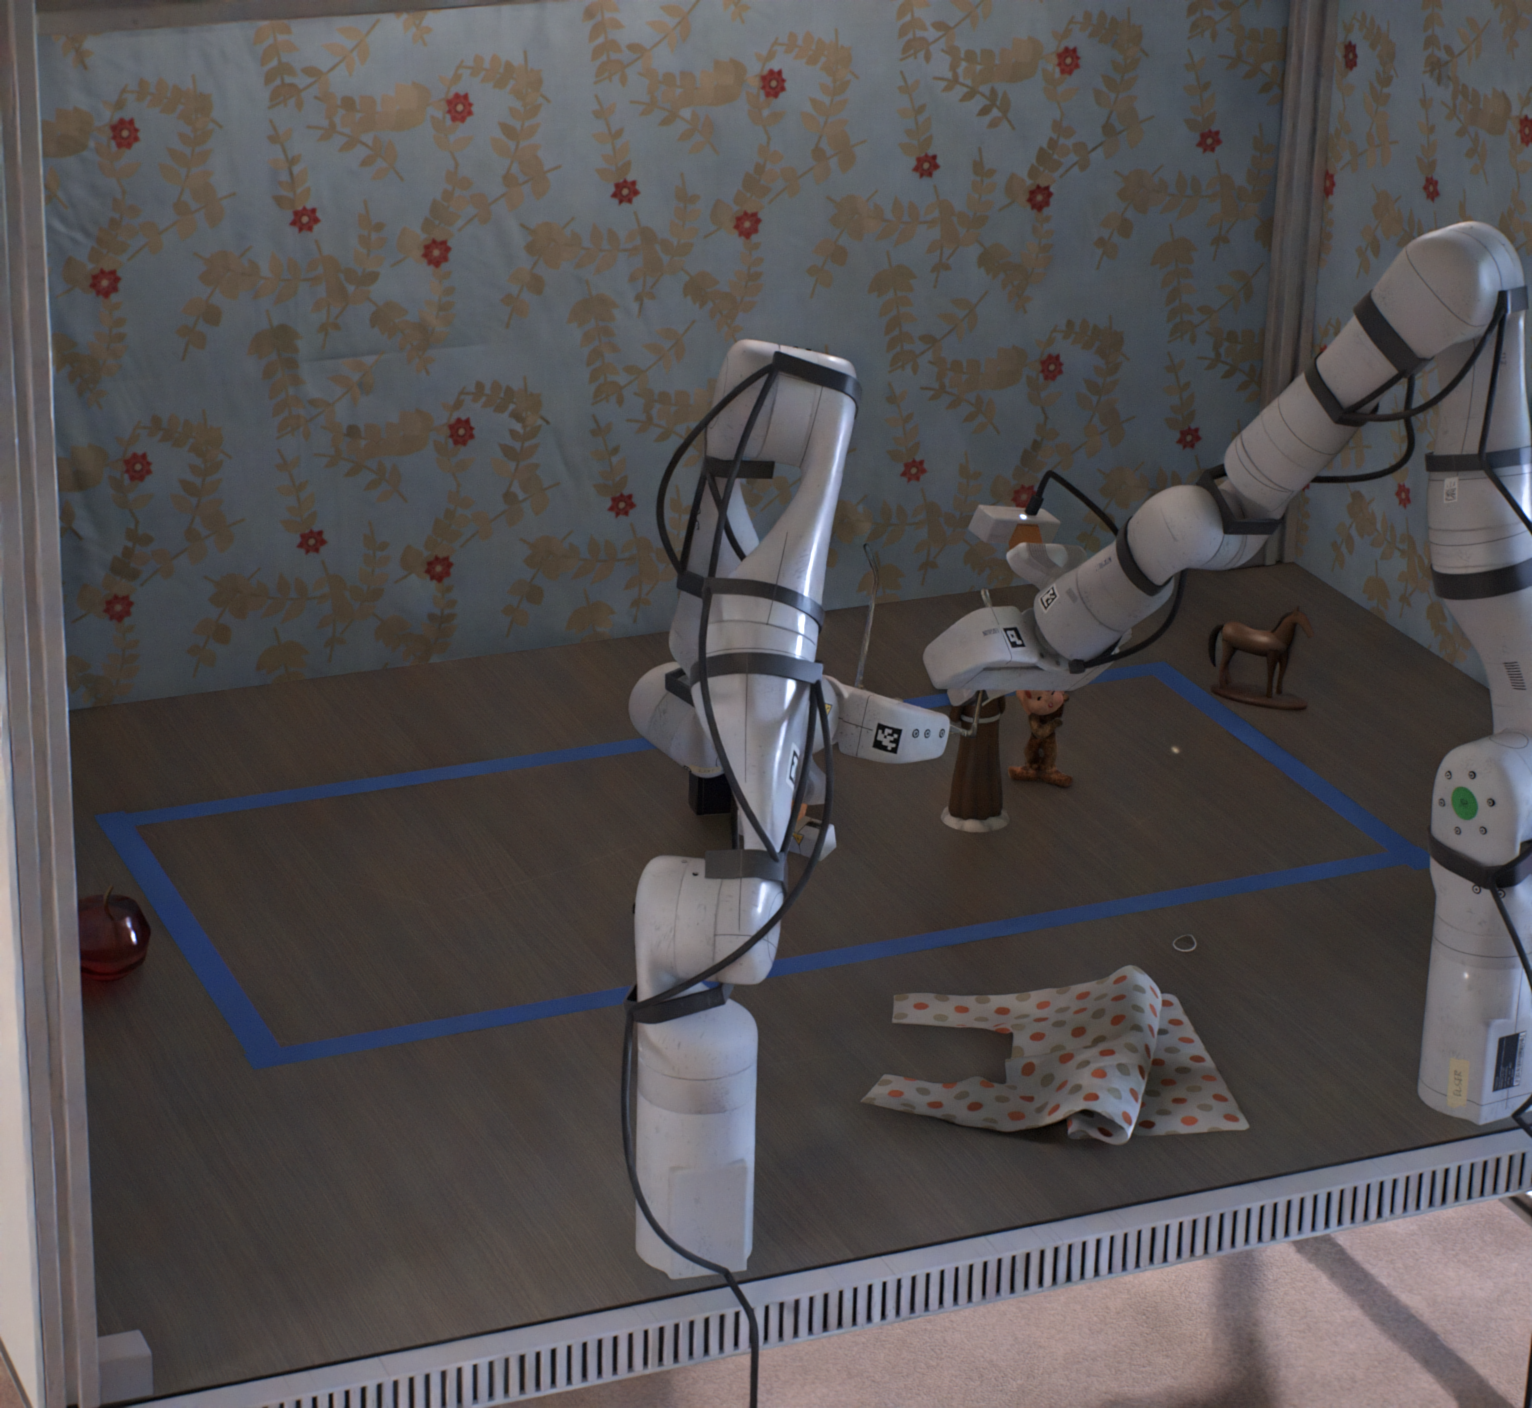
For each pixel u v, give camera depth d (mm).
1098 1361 4285
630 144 4100
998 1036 3450
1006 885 3740
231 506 4071
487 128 4031
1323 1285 4445
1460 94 4133
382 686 4162
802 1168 3224
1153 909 3698
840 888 3725
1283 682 4233
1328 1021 3492
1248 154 4401
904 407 4345
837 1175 3215
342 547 4137
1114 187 4349
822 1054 3411
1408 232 4261
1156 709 4154
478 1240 3104
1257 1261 4490
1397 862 3809
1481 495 3183
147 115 3885
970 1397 4212
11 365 2558
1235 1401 4217
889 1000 3510
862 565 4397
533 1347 2966
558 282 4125
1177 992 3538
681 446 3074
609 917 3654
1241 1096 3358
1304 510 4544
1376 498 4394
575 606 4272
